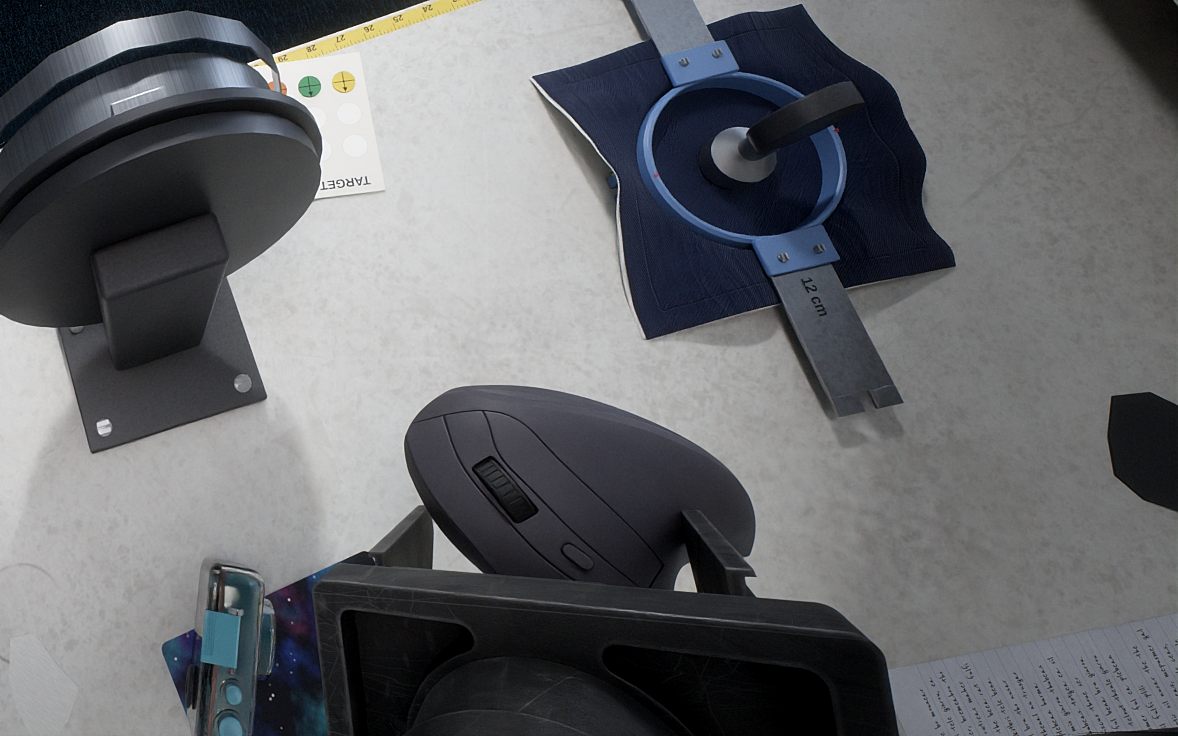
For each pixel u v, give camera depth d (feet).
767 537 1.265
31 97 0.883
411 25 1.618
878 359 1.275
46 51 5.224
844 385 1.272
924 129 1.402
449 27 1.604
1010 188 1.352
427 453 0.727
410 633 0.535
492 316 1.430
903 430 1.277
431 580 0.510
